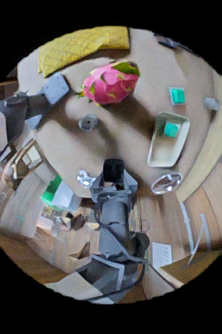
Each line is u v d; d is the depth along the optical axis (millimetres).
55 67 59
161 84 100
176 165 259
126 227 112
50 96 112
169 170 280
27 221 1085
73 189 417
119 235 94
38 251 666
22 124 77
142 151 231
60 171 316
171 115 140
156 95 122
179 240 245
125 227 111
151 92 120
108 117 171
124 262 58
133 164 268
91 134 203
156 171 286
